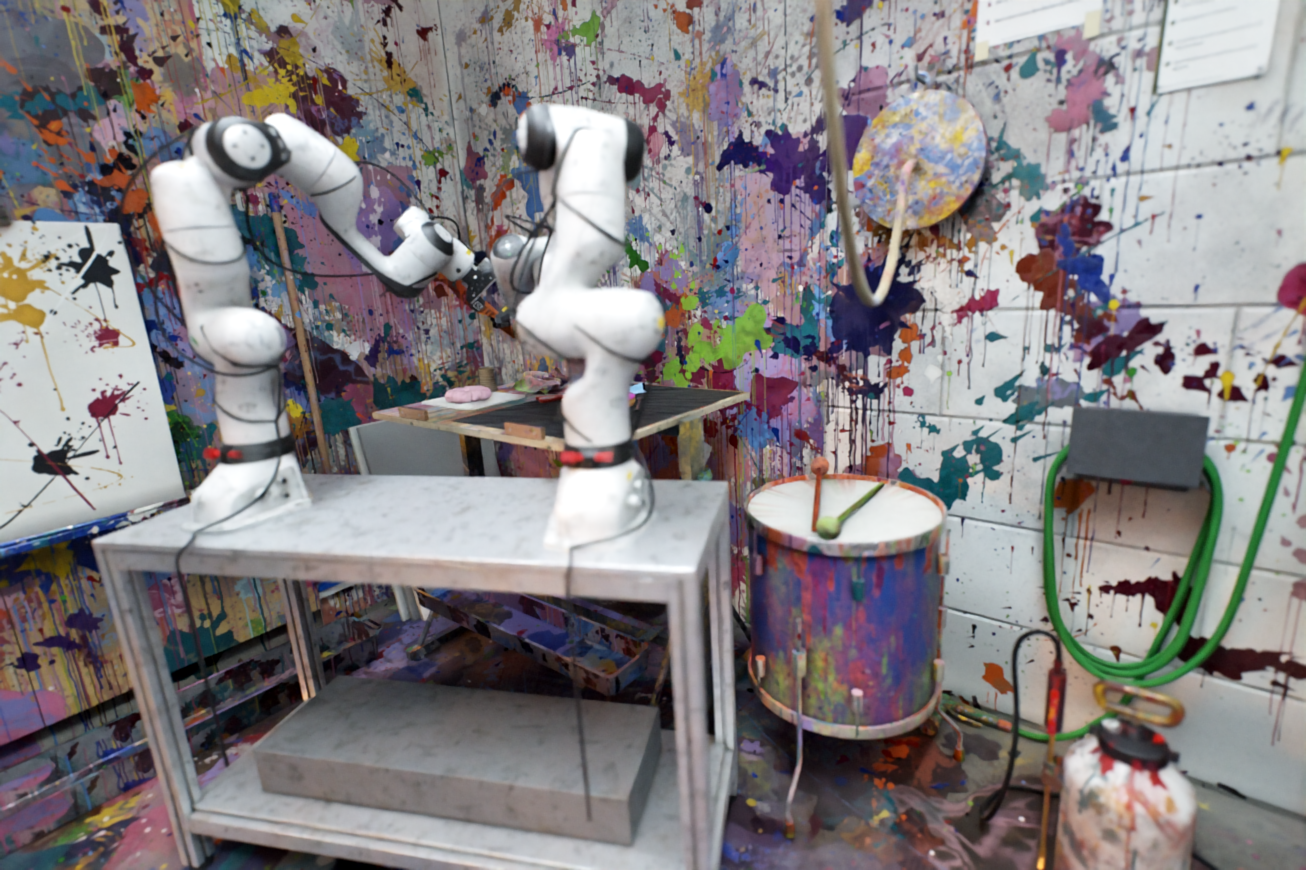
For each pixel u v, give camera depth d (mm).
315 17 1968
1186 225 1192
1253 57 1093
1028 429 1425
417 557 995
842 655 1243
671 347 1979
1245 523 1237
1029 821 1317
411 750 1260
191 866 1311
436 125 2313
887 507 1364
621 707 1345
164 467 1686
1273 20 1071
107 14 1573
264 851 1356
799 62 1548
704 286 1855
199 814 1286
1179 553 1310
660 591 914
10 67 1458
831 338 1659
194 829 1283
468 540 1043
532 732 1287
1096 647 1446
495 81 2188
